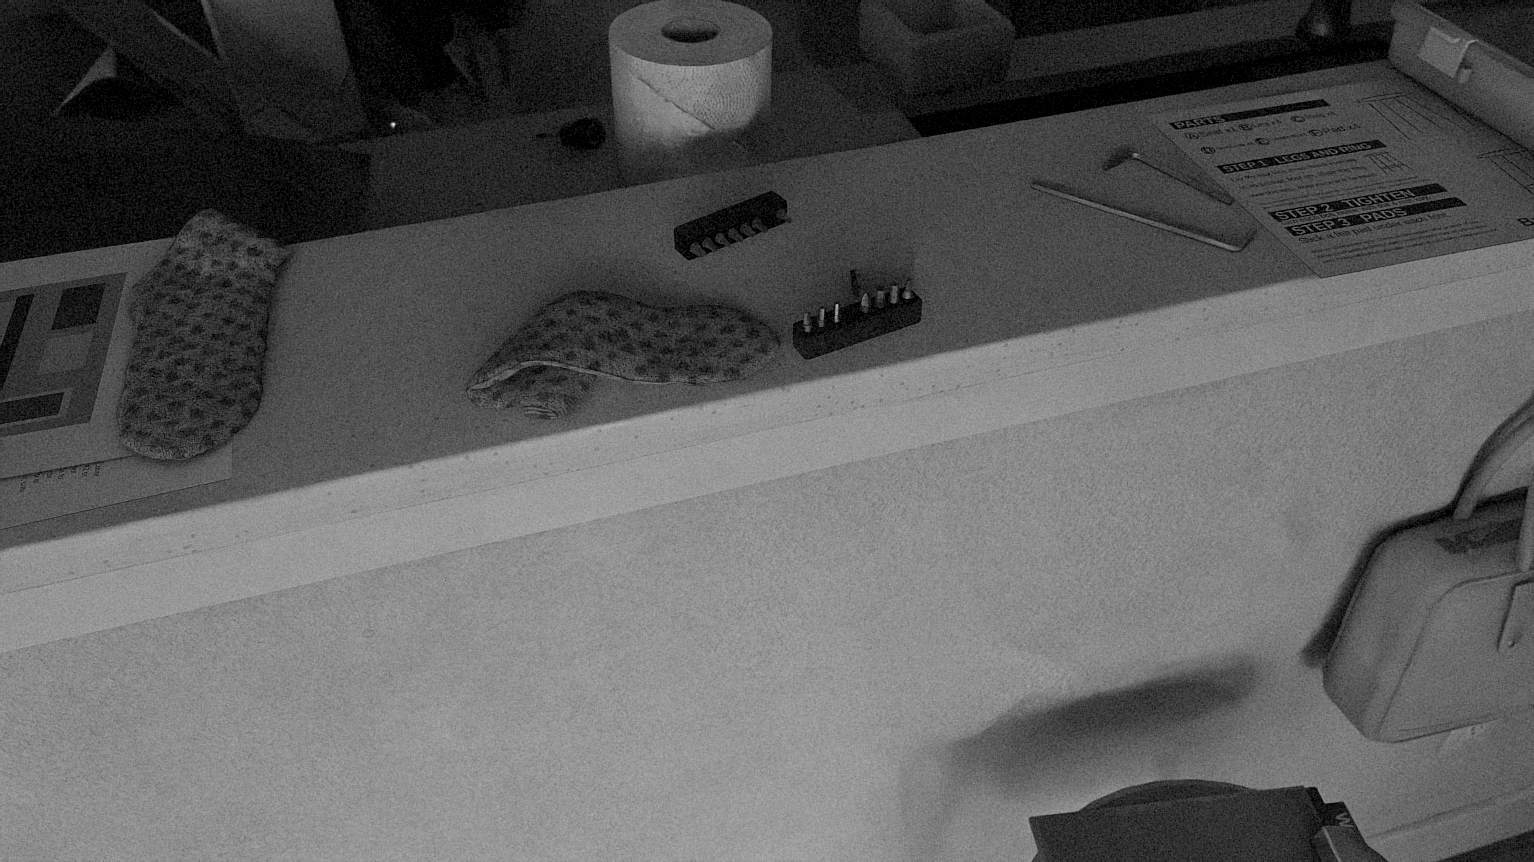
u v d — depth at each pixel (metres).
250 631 0.689
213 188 1.152
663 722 0.876
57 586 0.590
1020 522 0.837
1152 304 0.678
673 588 0.775
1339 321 0.761
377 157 1.343
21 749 0.700
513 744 0.840
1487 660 0.970
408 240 0.747
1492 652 0.966
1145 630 0.992
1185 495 0.874
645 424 0.618
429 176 1.308
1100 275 0.701
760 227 0.731
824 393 0.641
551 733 0.844
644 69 0.876
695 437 0.635
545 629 0.765
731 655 0.844
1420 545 0.952
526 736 0.838
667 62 0.870
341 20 2.360
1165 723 1.123
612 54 0.897
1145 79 1.513
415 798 0.850
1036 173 0.791
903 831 1.116
